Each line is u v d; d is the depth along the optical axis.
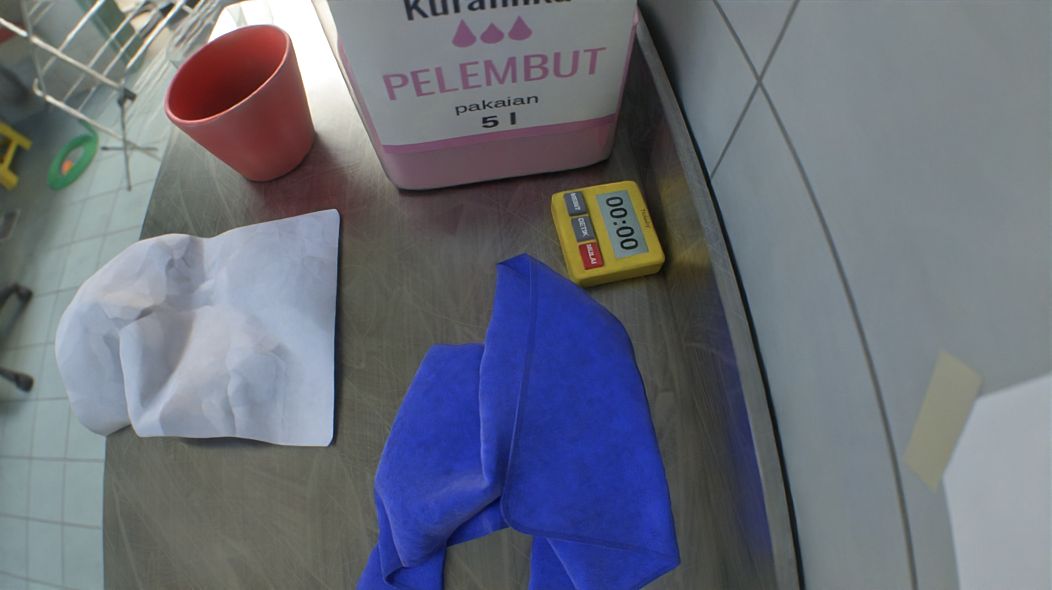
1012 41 0.076
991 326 0.100
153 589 0.246
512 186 0.360
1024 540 0.083
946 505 0.116
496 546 0.270
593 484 0.271
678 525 0.274
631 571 0.258
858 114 0.144
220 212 0.354
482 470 0.269
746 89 0.220
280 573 0.258
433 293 0.328
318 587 0.256
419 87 0.257
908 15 0.108
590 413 0.283
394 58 0.234
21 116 1.595
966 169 0.102
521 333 0.299
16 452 1.038
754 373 0.227
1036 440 0.083
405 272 0.333
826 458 0.187
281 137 0.326
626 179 0.363
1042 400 0.082
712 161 0.277
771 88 0.197
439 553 0.260
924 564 0.123
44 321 1.207
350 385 0.304
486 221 0.348
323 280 0.320
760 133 0.216
